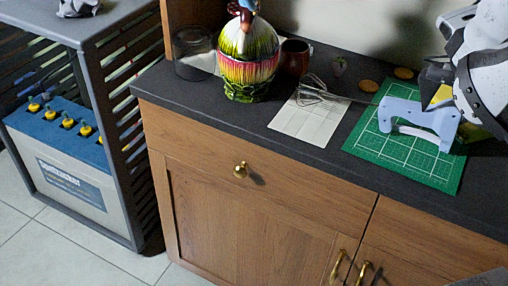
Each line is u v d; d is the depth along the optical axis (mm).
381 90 971
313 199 900
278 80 987
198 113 891
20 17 989
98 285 1481
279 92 952
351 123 884
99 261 1549
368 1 998
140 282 1496
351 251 947
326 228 940
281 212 985
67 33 946
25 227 1641
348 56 1079
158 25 1398
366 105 932
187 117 936
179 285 1495
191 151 1009
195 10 1040
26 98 1486
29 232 1626
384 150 824
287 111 903
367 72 1029
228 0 1173
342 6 1036
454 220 734
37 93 1521
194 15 1044
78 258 1554
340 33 1083
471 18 614
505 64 425
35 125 1402
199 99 920
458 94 488
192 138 975
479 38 551
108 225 1536
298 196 918
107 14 1019
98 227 1569
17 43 1378
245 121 873
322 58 1066
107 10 1034
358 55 1085
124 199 1302
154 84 953
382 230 856
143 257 1569
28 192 1767
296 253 1075
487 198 750
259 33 813
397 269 909
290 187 913
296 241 1042
